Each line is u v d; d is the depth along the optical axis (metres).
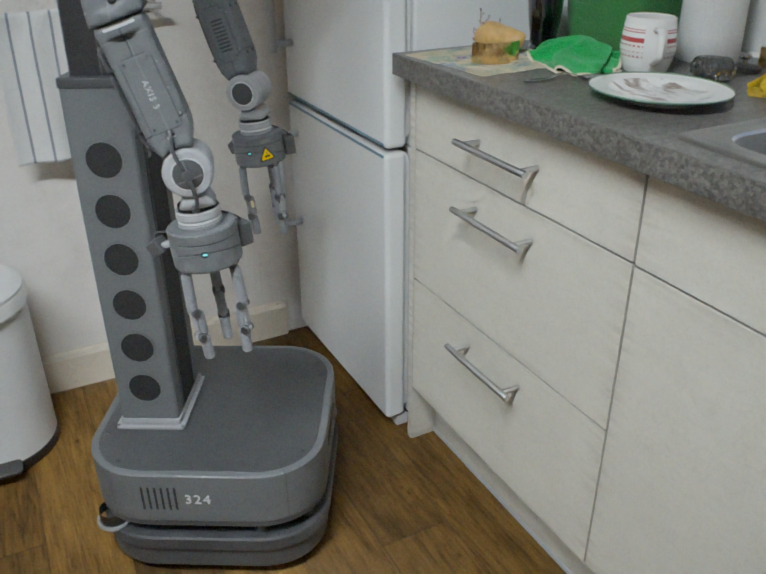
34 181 1.776
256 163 1.485
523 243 1.213
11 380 1.641
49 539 1.539
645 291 1.018
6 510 1.612
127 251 1.284
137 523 1.390
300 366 1.639
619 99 1.089
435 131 1.415
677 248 0.951
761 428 0.892
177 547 1.407
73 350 1.993
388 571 1.469
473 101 1.211
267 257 2.153
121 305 1.333
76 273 1.915
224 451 1.389
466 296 1.447
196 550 1.421
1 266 1.683
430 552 1.511
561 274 1.173
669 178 0.885
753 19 1.383
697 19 1.291
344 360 2.008
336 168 1.772
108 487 1.373
